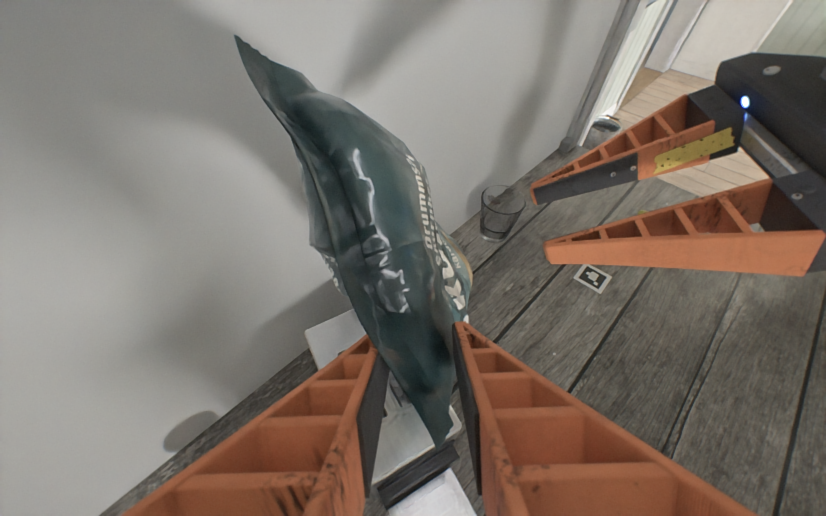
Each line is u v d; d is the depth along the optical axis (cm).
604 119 226.0
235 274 35.7
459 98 47.1
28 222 21.3
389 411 36.1
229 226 31.9
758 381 52.3
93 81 19.9
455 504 41.5
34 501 33.2
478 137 57.2
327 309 52.7
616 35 72.7
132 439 38.1
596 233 16.2
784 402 50.3
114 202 24.1
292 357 53.1
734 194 13.9
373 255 11.6
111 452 36.9
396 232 11.7
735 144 17.0
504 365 8.9
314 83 30.1
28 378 26.5
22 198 20.5
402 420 35.6
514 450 6.4
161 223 27.3
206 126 25.7
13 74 17.6
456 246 24.4
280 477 5.2
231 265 34.6
